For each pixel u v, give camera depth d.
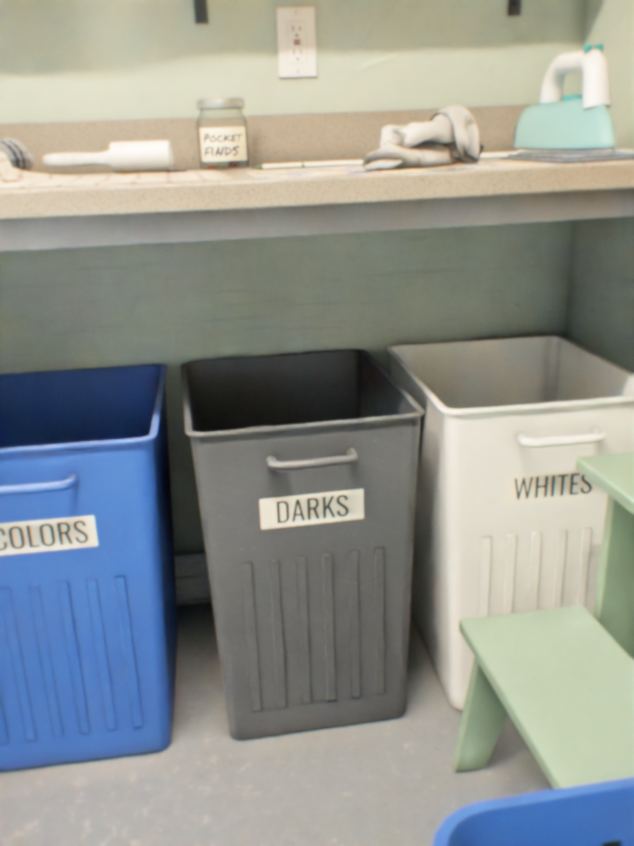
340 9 1.541
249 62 1.545
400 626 1.400
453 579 1.390
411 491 1.317
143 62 1.520
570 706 1.098
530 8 1.588
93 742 1.384
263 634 1.360
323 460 1.227
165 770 1.372
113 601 1.299
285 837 1.233
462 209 1.153
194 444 1.235
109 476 1.227
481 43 1.594
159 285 1.645
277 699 1.407
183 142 1.554
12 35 1.478
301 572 1.330
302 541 1.313
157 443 1.328
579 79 1.641
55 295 1.622
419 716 1.472
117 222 1.093
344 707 1.438
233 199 1.074
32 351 1.649
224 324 1.687
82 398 1.614
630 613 1.300
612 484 1.146
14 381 1.590
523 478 1.334
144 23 1.501
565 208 1.174
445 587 1.423
